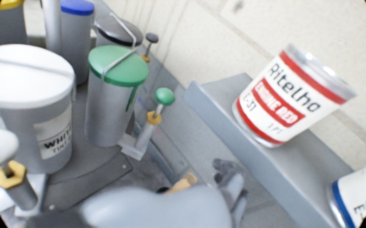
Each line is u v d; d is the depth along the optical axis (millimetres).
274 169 167
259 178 181
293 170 198
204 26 393
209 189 120
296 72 157
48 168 268
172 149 610
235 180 146
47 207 429
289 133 188
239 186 143
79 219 79
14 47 183
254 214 450
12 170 167
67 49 353
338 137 287
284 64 168
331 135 293
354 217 160
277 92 172
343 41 251
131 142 385
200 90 200
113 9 608
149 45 414
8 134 140
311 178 204
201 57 423
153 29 503
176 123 555
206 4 377
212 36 388
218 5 360
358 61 246
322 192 195
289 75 162
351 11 235
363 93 252
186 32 431
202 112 208
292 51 163
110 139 343
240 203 151
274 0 293
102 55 243
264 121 189
